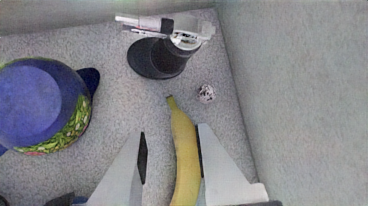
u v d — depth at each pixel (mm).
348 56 254
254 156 454
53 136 291
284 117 360
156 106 429
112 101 416
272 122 387
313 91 303
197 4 471
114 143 411
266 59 371
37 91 281
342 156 284
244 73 430
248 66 415
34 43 401
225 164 172
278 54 346
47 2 357
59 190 389
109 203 150
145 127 422
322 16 272
